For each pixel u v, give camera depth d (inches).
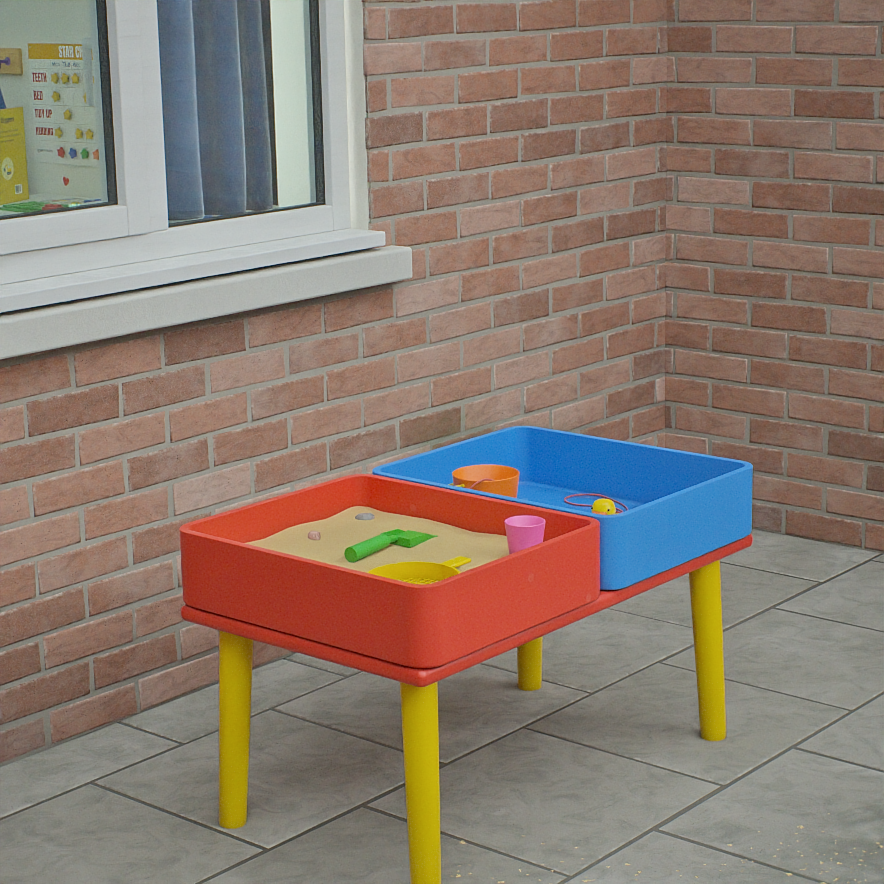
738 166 192.84
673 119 196.76
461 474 143.14
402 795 137.36
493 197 177.91
